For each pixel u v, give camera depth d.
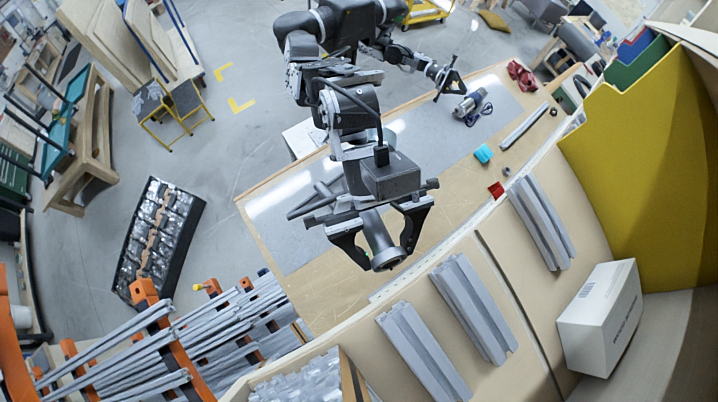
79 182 1.328
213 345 0.576
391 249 0.287
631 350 0.104
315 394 0.094
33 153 1.519
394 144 0.631
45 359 0.341
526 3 2.394
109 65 0.998
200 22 2.190
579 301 0.162
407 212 0.276
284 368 0.154
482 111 0.770
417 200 0.275
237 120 1.757
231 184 1.605
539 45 2.498
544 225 0.172
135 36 1.063
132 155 1.635
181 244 1.360
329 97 0.227
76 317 1.146
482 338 0.143
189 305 1.345
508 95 0.844
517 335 0.166
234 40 2.056
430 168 0.714
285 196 0.667
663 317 0.083
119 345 0.904
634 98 0.104
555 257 0.171
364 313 0.176
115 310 1.249
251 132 1.730
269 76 1.901
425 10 2.097
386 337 0.165
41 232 1.307
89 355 0.261
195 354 0.560
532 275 0.182
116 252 1.388
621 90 0.188
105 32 0.903
